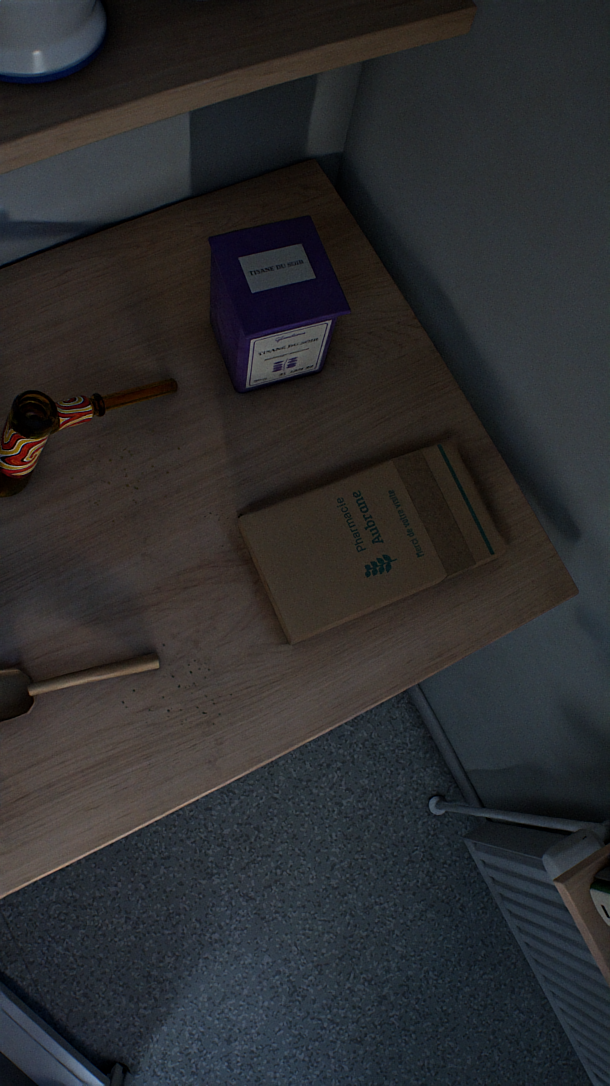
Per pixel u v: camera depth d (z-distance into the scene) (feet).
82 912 4.660
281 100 2.453
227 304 2.192
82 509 2.354
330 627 2.331
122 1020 4.524
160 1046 4.511
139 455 2.418
